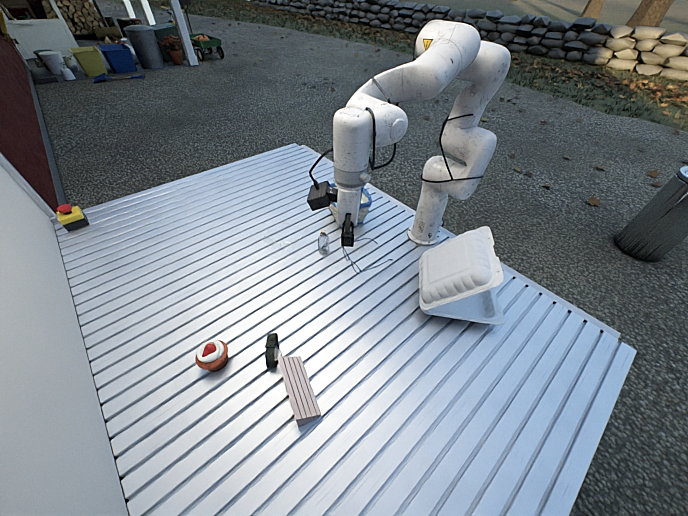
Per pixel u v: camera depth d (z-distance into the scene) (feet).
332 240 3.481
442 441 2.020
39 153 8.051
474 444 2.013
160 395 2.179
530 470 1.919
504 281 3.096
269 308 2.762
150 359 2.405
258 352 2.444
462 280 2.373
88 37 23.978
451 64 1.898
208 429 2.029
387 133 1.802
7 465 1.172
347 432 2.042
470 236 2.602
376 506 1.765
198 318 2.660
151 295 2.828
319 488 1.819
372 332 2.612
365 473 1.910
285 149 5.184
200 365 2.194
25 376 1.563
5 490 1.105
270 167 4.695
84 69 15.689
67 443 1.568
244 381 2.271
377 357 2.445
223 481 1.831
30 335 1.815
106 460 1.806
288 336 2.587
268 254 3.282
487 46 2.150
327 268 3.158
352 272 3.122
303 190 4.271
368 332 2.654
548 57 23.634
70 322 2.439
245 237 3.475
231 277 3.021
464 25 1.928
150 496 1.766
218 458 1.912
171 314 2.682
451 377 2.343
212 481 1.826
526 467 1.960
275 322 2.655
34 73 16.169
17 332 1.713
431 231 3.354
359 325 2.659
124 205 3.850
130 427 2.025
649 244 6.539
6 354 1.525
